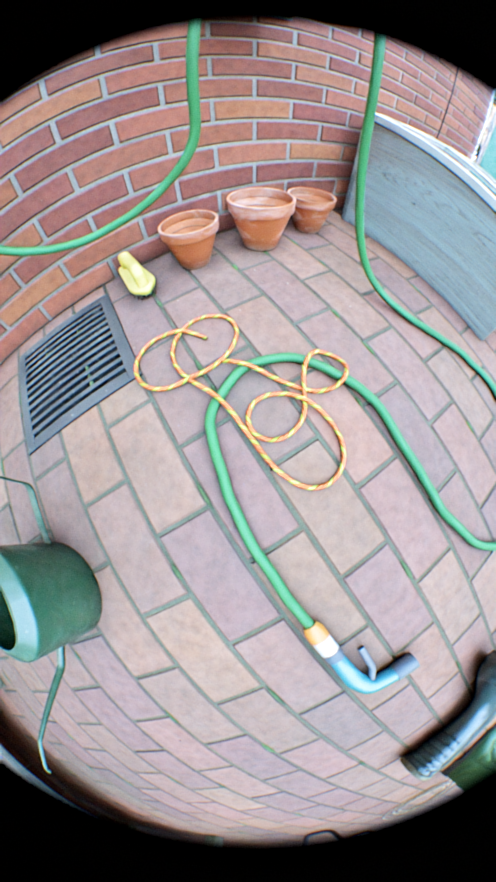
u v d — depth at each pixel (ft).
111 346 1.485
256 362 1.380
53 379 1.419
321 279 1.686
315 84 0.560
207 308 1.577
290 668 0.926
